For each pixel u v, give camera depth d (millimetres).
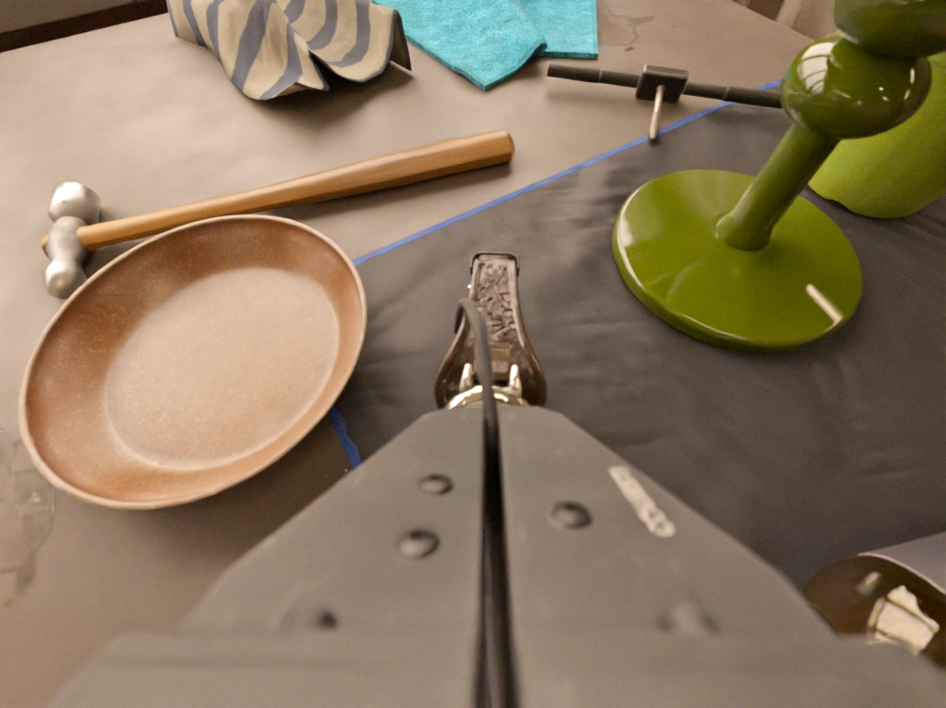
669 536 61
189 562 167
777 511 172
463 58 348
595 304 226
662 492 71
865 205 249
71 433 181
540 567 55
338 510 69
